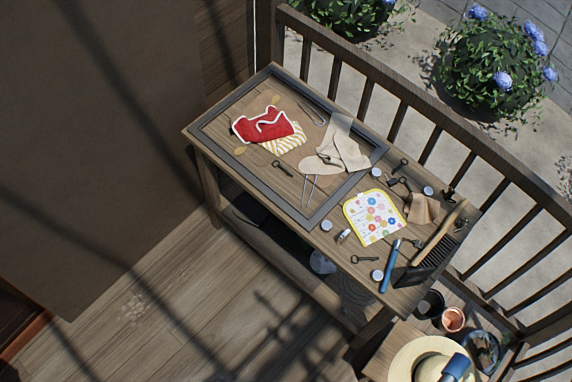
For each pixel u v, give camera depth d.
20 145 1.018
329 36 1.403
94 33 1.006
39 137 1.061
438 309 1.794
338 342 1.784
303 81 1.564
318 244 1.255
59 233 1.362
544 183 1.151
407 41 3.382
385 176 1.372
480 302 1.748
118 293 1.847
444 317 1.835
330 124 1.467
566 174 2.806
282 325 1.815
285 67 3.167
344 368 1.727
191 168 1.806
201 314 1.824
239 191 1.902
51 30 0.890
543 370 2.090
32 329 1.720
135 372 1.676
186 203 1.957
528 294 2.350
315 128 1.456
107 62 1.105
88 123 1.187
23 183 1.102
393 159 1.411
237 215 1.811
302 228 1.279
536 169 2.813
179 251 1.964
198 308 1.836
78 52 1.002
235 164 1.365
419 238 1.274
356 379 1.704
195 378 1.683
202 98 1.562
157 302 1.839
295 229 1.282
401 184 1.365
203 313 1.826
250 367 1.719
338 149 1.399
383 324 1.345
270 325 1.813
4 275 1.225
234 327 1.802
